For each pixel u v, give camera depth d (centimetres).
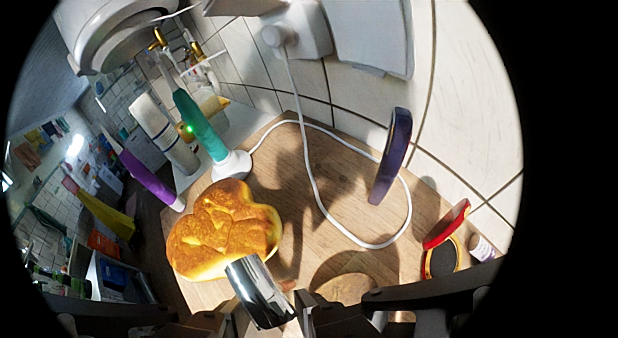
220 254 12.9
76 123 137.5
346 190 18.2
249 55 30.5
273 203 21.1
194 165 38.7
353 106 19.3
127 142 163.7
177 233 16.3
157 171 217.4
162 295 77.8
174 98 16.4
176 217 25.4
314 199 19.2
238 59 35.5
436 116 7.5
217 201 18.9
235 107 57.1
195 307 12.7
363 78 14.4
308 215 18.1
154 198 173.5
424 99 8.1
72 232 60.3
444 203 8.7
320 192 19.5
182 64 61.0
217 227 16.0
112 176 211.7
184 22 38.1
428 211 10.1
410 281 6.5
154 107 26.6
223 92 67.6
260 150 28.9
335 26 8.4
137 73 146.0
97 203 91.2
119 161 305.1
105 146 239.7
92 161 179.1
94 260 41.5
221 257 12.6
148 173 19.6
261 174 25.2
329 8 7.0
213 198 19.6
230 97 64.6
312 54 14.4
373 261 10.9
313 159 23.4
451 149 6.8
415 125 11.1
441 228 5.5
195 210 18.8
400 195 13.9
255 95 44.4
